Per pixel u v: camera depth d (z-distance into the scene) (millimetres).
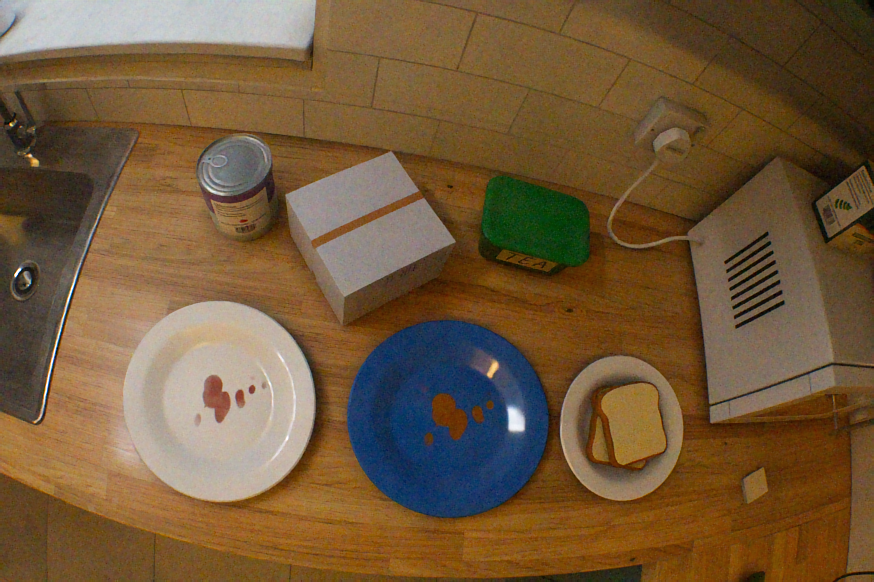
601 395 604
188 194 619
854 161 573
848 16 164
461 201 715
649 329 703
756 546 590
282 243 624
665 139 574
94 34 466
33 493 1009
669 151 586
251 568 1152
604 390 622
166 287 560
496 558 521
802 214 520
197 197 621
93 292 528
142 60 529
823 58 417
